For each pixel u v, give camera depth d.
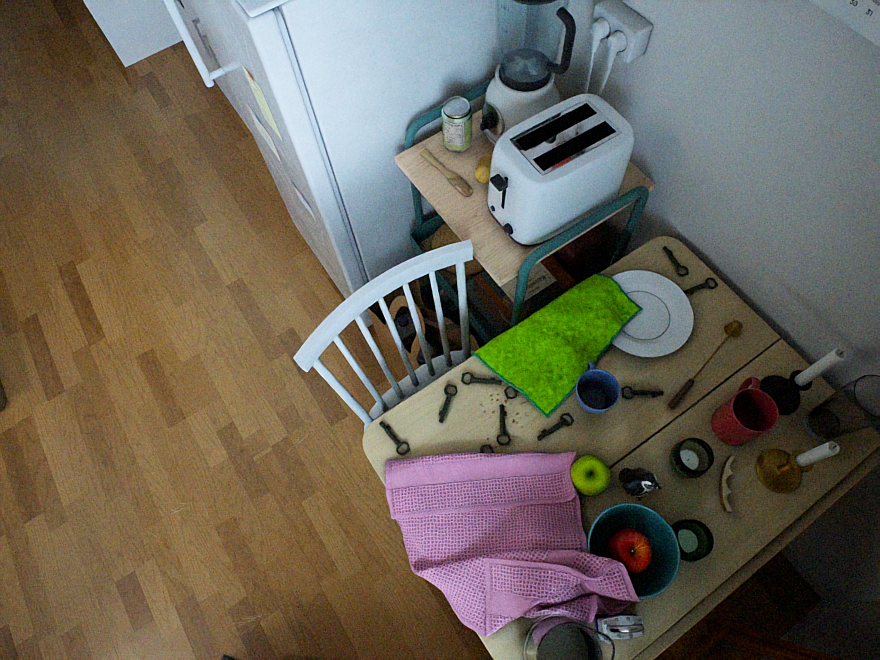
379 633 1.602
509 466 1.045
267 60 0.985
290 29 0.966
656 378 1.116
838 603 1.504
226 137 2.451
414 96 1.256
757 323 1.155
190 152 2.425
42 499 1.813
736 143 1.017
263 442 1.860
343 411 1.892
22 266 2.215
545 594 0.898
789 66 0.852
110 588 1.687
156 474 1.831
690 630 1.564
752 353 1.127
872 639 1.226
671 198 1.248
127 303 2.116
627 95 1.191
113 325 2.078
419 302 1.819
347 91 1.138
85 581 1.698
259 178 2.342
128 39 2.598
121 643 1.620
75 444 1.888
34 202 2.354
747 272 1.168
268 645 1.602
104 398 1.955
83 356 2.029
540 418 1.094
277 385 1.944
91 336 2.063
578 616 0.905
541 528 0.965
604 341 1.136
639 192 1.155
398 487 1.039
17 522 1.784
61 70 2.707
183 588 1.678
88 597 1.678
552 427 1.077
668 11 0.987
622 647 0.920
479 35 1.226
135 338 2.050
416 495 1.030
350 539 1.716
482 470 1.047
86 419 1.925
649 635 0.925
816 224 0.962
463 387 1.130
